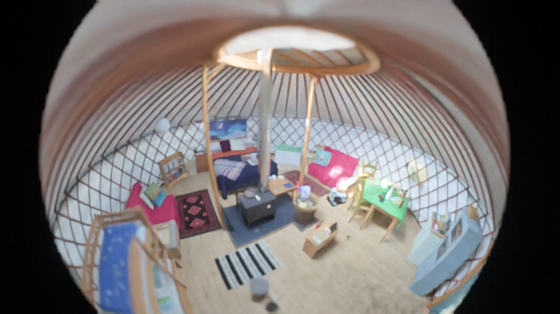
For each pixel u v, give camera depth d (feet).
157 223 5.848
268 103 6.526
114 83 1.131
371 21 0.953
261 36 3.075
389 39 1.150
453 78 0.468
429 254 3.365
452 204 3.813
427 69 1.029
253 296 4.291
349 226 8.200
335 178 11.696
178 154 12.099
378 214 8.897
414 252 4.420
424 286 2.101
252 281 4.435
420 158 7.920
